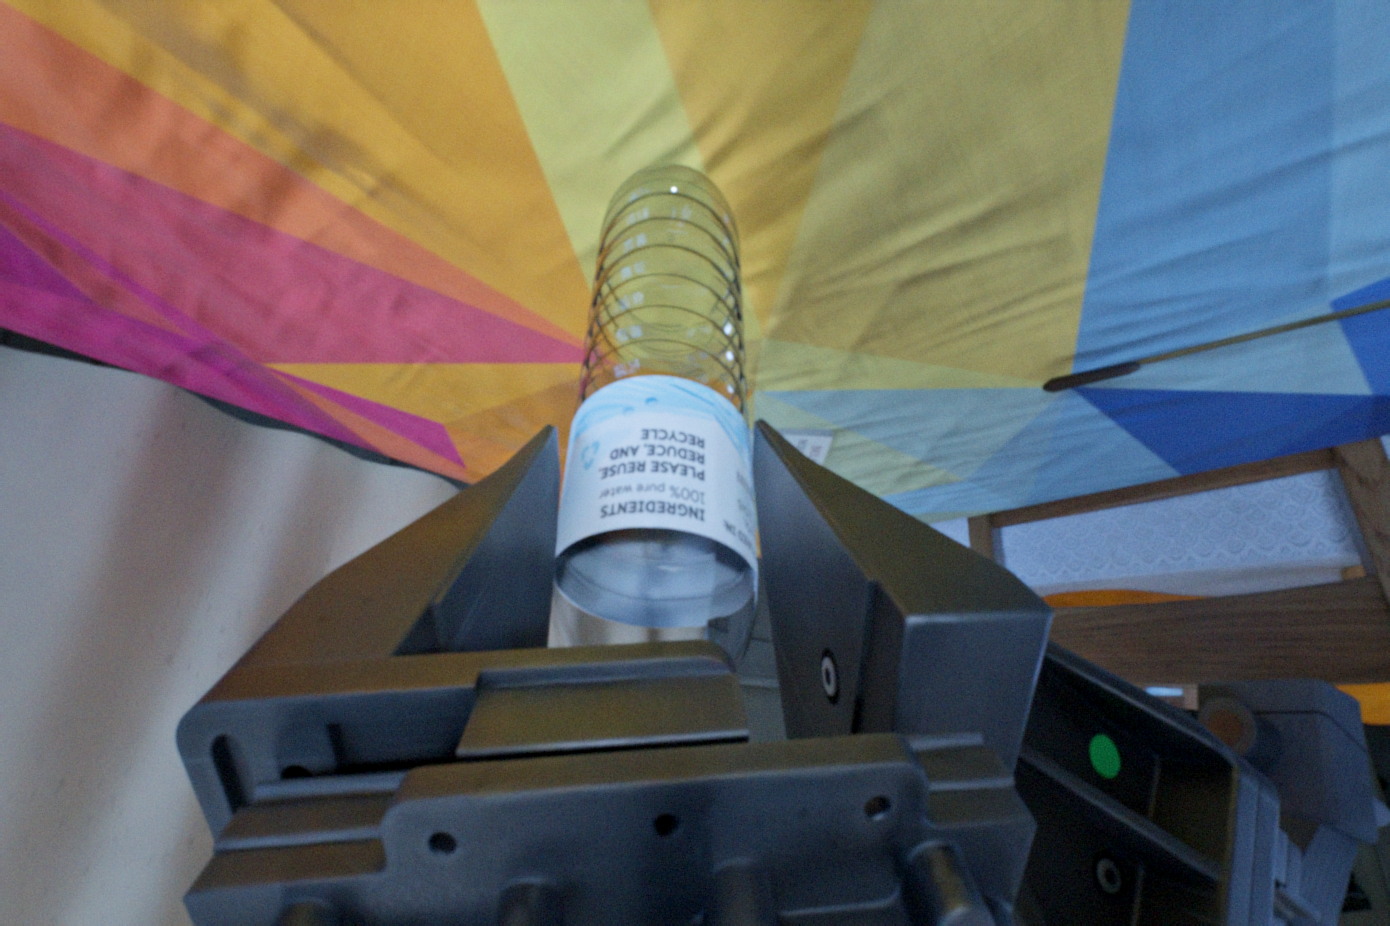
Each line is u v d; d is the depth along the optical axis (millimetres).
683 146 225
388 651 58
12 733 350
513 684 56
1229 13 174
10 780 347
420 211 263
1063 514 608
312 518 507
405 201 258
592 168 237
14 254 305
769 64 195
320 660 57
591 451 128
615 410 130
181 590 438
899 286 293
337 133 228
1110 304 297
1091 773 122
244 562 461
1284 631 453
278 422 1010
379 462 1130
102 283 324
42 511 378
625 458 122
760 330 333
